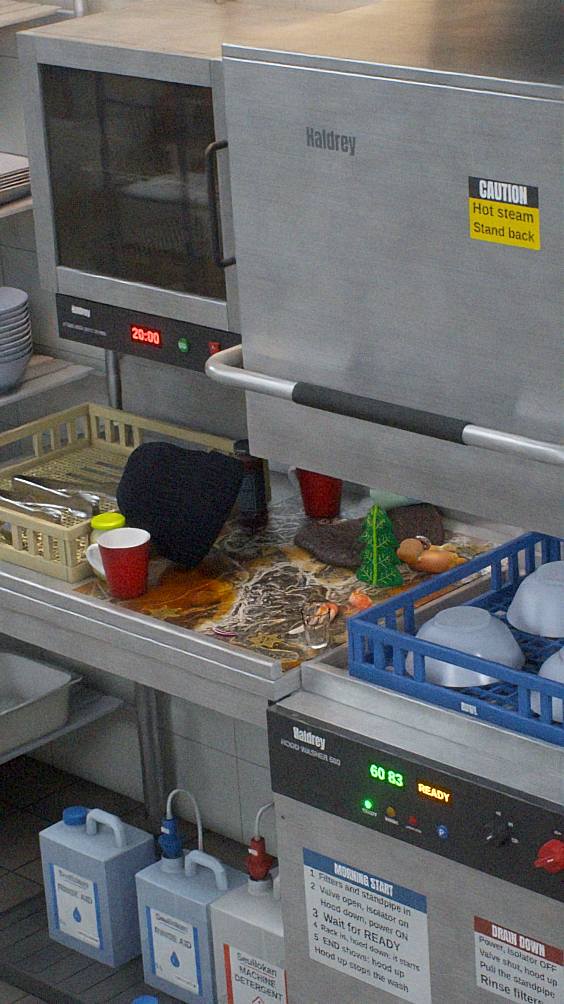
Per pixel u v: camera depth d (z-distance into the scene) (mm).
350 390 3877
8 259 5583
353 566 4631
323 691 4238
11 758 5504
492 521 4767
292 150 3816
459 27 3849
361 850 4161
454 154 3602
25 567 4741
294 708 4210
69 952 5156
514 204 3553
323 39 3829
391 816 4078
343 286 3824
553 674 4016
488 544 4705
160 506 4594
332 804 4171
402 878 4112
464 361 3701
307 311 3891
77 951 5161
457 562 4566
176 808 5733
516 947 3976
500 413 3682
